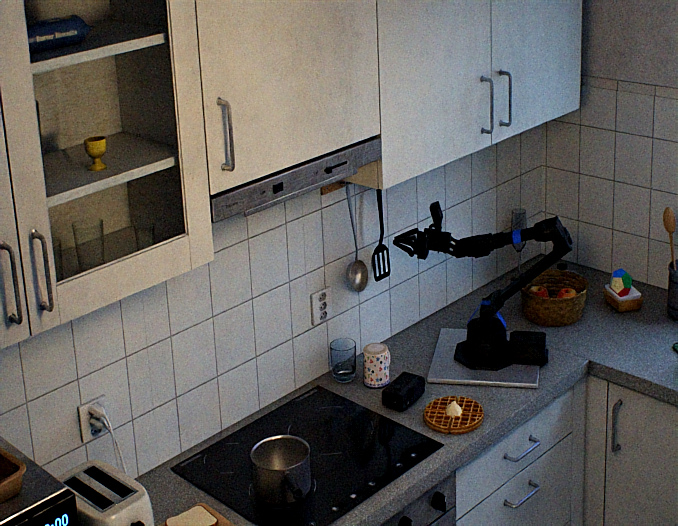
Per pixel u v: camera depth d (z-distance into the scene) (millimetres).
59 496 2228
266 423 3096
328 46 2668
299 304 3232
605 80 3769
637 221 3793
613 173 3823
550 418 3256
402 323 3603
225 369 3059
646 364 3275
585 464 3457
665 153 3652
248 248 3046
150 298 2825
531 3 3254
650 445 3253
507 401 3129
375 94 2821
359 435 3001
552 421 3267
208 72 2412
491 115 3138
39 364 2613
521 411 3093
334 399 3197
